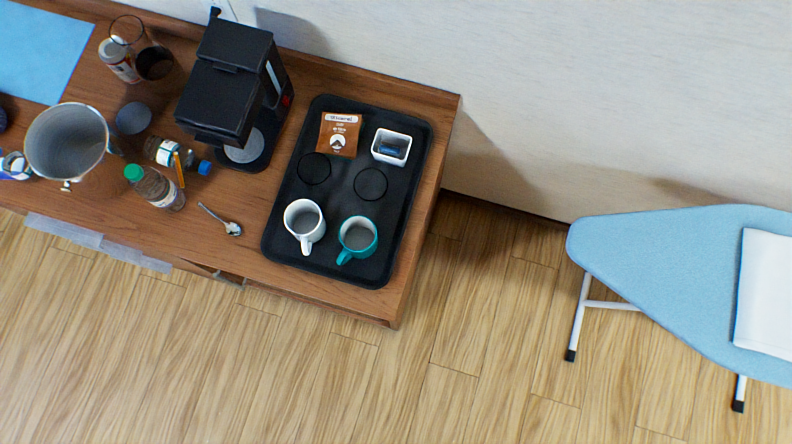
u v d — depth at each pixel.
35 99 1.423
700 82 1.051
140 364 1.995
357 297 1.301
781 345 1.135
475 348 2.002
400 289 1.305
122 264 2.083
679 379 1.973
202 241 1.335
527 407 1.953
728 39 0.924
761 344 1.133
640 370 1.981
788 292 1.164
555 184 1.728
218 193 1.363
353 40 1.271
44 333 2.023
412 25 1.148
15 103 1.424
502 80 1.247
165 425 1.945
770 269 1.171
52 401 1.966
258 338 2.015
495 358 1.994
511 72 1.206
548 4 0.970
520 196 1.920
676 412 1.947
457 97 1.356
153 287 2.061
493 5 1.015
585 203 1.805
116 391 1.973
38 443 1.933
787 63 0.937
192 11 1.362
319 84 1.432
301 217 1.335
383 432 1.936
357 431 1.937
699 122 1.178
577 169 1.577
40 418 1.953
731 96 1.064
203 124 1.133
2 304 2.049
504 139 1.531
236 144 1.168
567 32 1.026
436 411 1.951
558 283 2.057
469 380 1.976
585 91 1.192
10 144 1.397
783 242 1.186
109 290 2.059
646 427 1.935
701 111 1.138
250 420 1.947
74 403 1.964
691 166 1.368
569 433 1.932
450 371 1.984
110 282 2.067
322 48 1.348
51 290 2.061
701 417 1.942
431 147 1.389
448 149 1.712
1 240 2.107
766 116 1.091
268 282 1.310
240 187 1.367
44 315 2.039
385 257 1.317
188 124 1.150
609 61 1.071
